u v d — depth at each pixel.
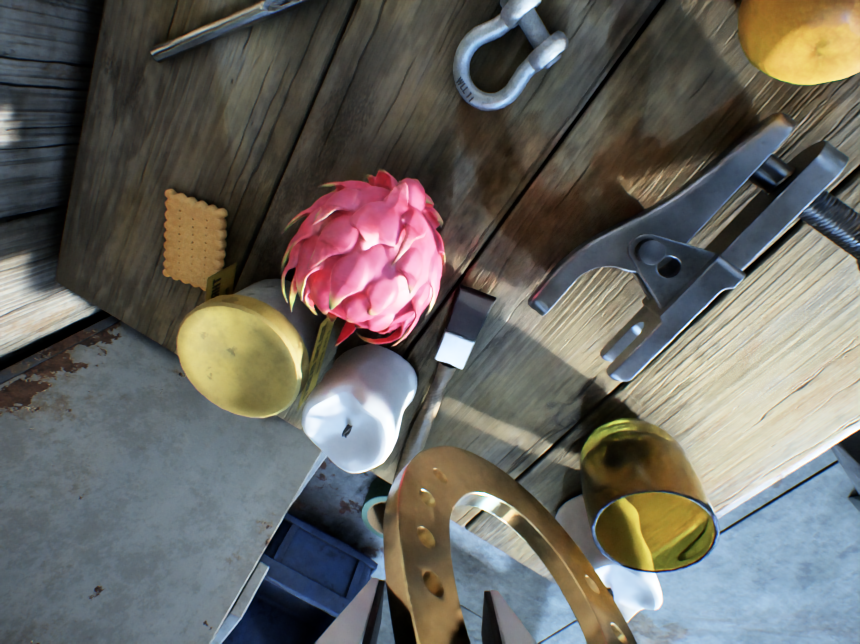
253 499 0.445
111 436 0.416
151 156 0.323
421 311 0.261
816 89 0.237
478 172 0.286
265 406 0.315
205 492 0.424
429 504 0.174
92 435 0.408
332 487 0.733
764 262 0.279
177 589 0.356
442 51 0.261
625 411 0.343
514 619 0.121
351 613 0.116
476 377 0.354
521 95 0.263
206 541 0.393
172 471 0.422
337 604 0.689
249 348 0.297
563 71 0.254
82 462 0.387
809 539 1.456
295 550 0.727
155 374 0.490
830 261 0.272
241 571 0.390
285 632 0.872
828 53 0.189
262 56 0.280
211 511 0.414
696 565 1.593
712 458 0.347
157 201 0.338
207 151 0.313
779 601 1.596
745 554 1.531
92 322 0.520
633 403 0.339
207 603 0.359
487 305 0.313
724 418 0.331
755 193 0.264
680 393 0.328
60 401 0.415
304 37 0.271
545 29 0.236
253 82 0.288
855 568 1.473
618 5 0.237
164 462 0.425
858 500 1.336
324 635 0.104
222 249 0.340
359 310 0.240
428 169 0.292
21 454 0.367
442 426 0.382
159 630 0.331
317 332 0.335
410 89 0.273
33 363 0.427
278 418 0.536
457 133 0.279
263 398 0.314
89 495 0.371
